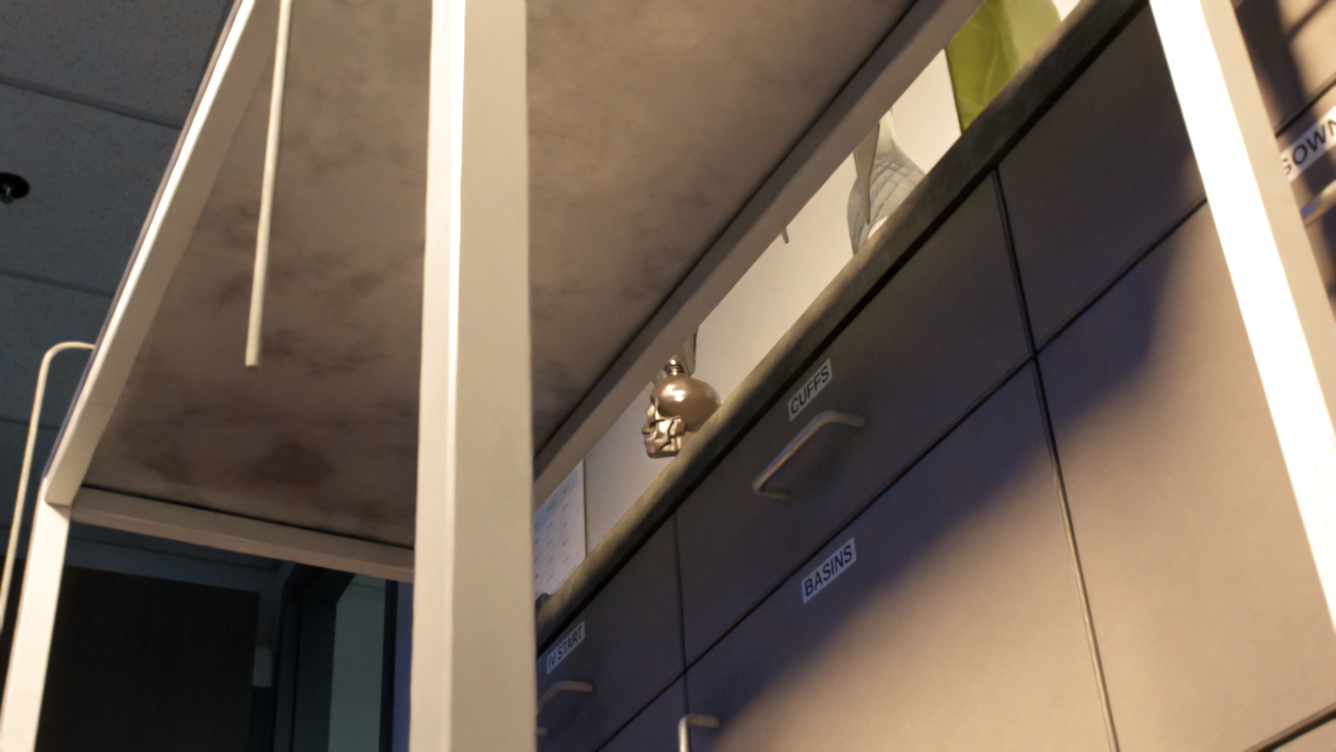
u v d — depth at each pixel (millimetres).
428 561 443
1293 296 676
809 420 1199
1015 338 988
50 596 1333
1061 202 973
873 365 1132
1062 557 908
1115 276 916
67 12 3164
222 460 1376
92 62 3272
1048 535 923
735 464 1293
